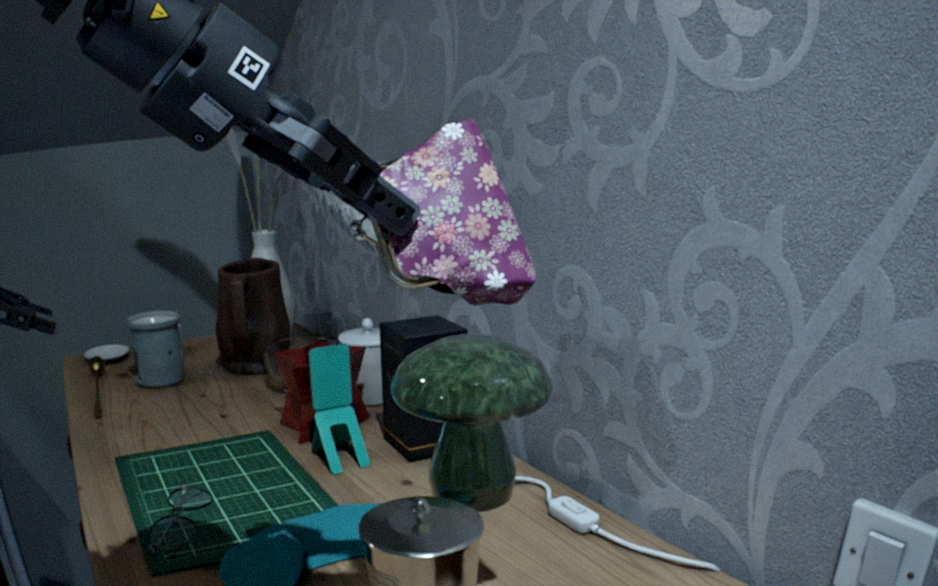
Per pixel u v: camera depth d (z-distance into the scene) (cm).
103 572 59.7
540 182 82.4
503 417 68.8
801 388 55.9
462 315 100.5
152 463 83.9
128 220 159.7
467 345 73.4
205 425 97.6
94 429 93.8
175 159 163.1
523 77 82.2
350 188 39.4
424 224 45.1
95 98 139.2
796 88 52.2
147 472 81.3
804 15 49.9
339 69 126.3
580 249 78.1
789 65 52.3
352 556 66.2
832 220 51.5
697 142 62.3
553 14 75.9
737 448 62.5
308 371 91.7
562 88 76.7
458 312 101.3
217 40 34.2
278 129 36.8
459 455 74.1
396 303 117.3
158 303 167.6
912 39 42.2
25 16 110.7
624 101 69.2
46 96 131.4
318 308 148.5
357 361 98.4
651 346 70.8
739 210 59.4
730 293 61.5
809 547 55.9
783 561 58.4
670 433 69.8
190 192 166.9
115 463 83.6
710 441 65.3
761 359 59.3
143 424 96.8
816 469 55.0
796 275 55.2
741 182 58.8
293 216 155.4
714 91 59.5
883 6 43.6
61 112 137.6
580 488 83.0
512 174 86.6
